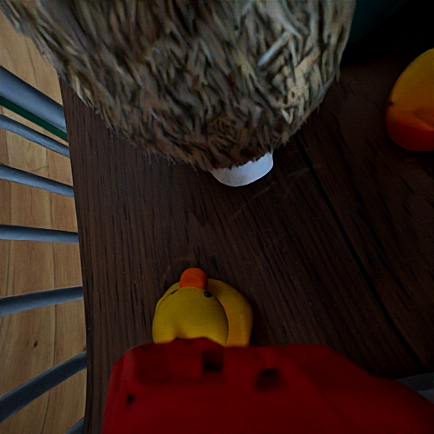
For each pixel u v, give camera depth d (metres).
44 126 0.543
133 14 0.052
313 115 0.163
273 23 0.055
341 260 0.135
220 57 0.055
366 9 0.147
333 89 0.165
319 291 0.133
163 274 0.155
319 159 0.153
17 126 0.285
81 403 0.863
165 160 0.179
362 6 0.146
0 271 1.084
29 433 0.879
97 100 0.075
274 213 0.150
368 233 0.136
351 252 0.135
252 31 0.054
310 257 0.138
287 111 0.066
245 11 0.053
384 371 0.119
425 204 0.134
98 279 0.164
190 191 0.167
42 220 1.117
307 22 0.058
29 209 1.151
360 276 0.131
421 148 0.133
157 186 0.174
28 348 0.959
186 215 0.163
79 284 0.987
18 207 1.167
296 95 0.065
